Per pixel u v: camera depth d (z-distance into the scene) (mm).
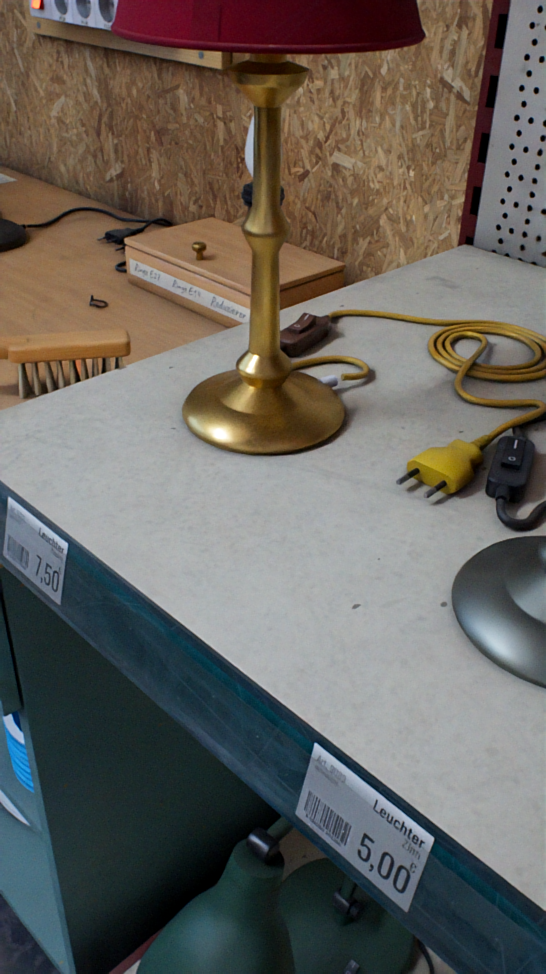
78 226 1345
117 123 1364
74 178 1507
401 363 644
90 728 869
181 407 580
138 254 1109
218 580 432
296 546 457
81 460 522
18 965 1192
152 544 455
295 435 532
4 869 1204
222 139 1209
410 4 416
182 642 404
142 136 1332
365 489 503
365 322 706
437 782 335
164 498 491
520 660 379
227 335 678
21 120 1560
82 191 1504
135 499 489
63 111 1457
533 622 389
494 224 851
